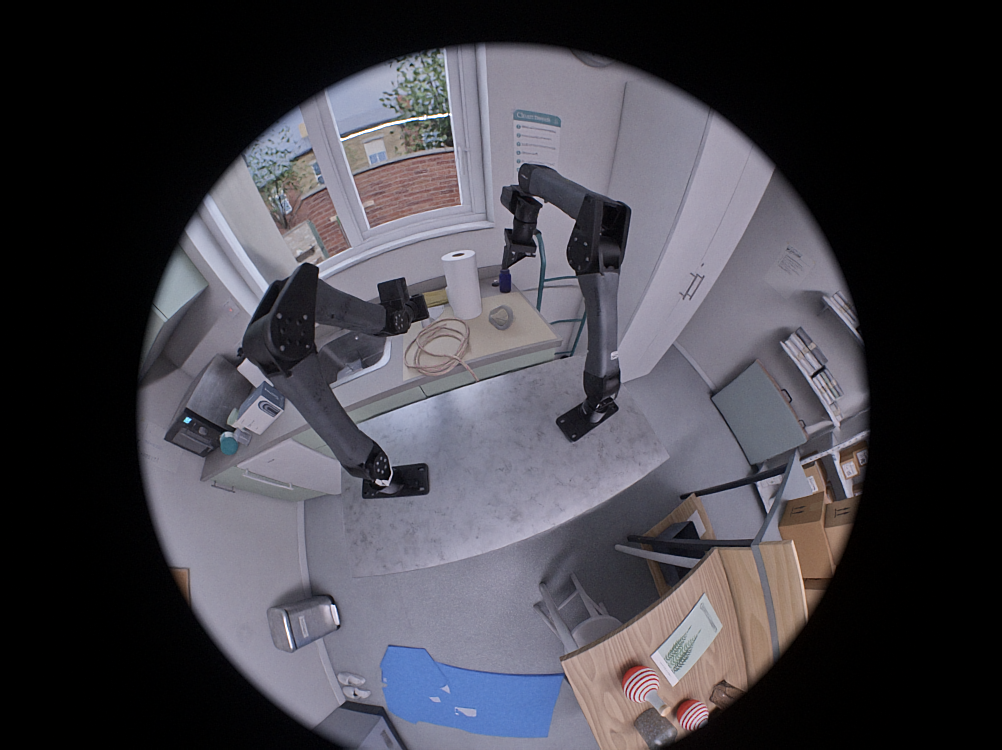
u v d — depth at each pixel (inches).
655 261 21.71
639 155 11.58
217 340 13.88
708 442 50.00
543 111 8.89
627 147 11.85
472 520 14.49
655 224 17.85
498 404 19.84
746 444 44.08
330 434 8.49
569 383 20.96
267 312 5.02
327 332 28.40
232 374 17.82
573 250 9.46
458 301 23.13
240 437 15.14
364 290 26.42
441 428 18.68
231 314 13.45
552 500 15.10
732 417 49.52
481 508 14.98
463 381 25.06
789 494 9.84
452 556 13.01
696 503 35.56
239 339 17.51
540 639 28.38
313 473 29.77
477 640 28.60
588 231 7.70
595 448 17.17
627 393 20.17
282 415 19.13
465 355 22.10
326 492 40.47
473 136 13.14
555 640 27.94
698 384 63.25
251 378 16.95
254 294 16.58
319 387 7.40
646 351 45.42
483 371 24.77
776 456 32.96
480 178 19.83
